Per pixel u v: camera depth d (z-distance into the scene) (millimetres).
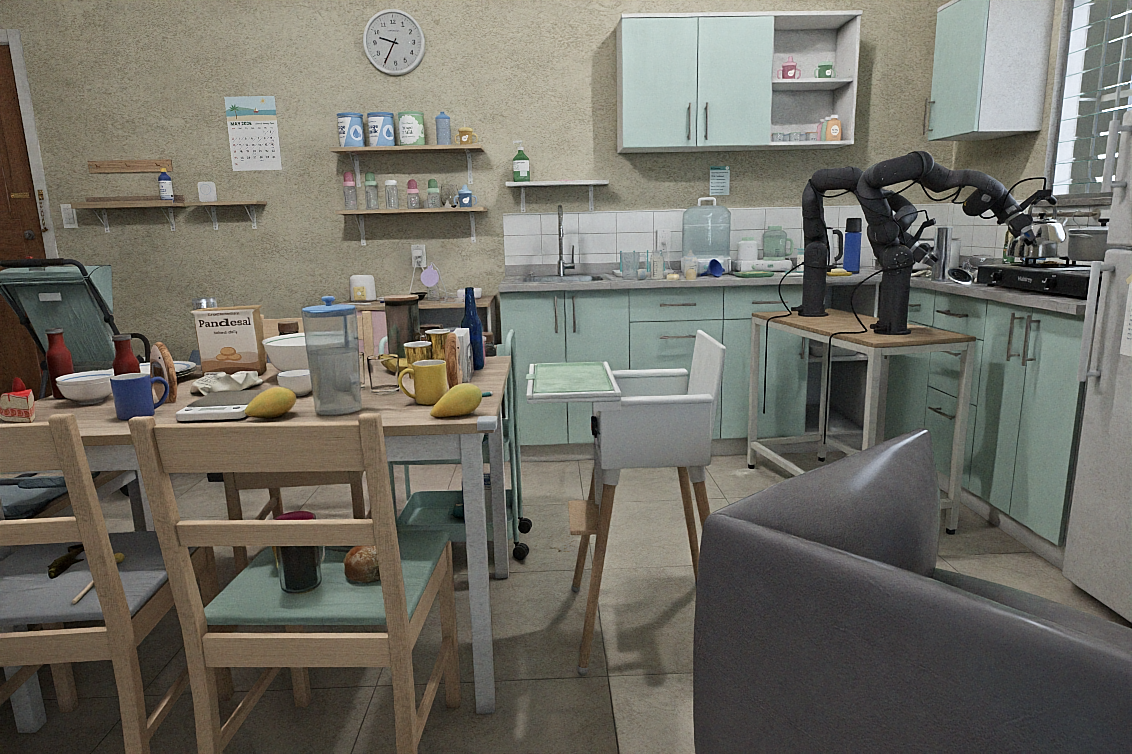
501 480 2349
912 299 3224
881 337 2546
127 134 3691
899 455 1369
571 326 3422
